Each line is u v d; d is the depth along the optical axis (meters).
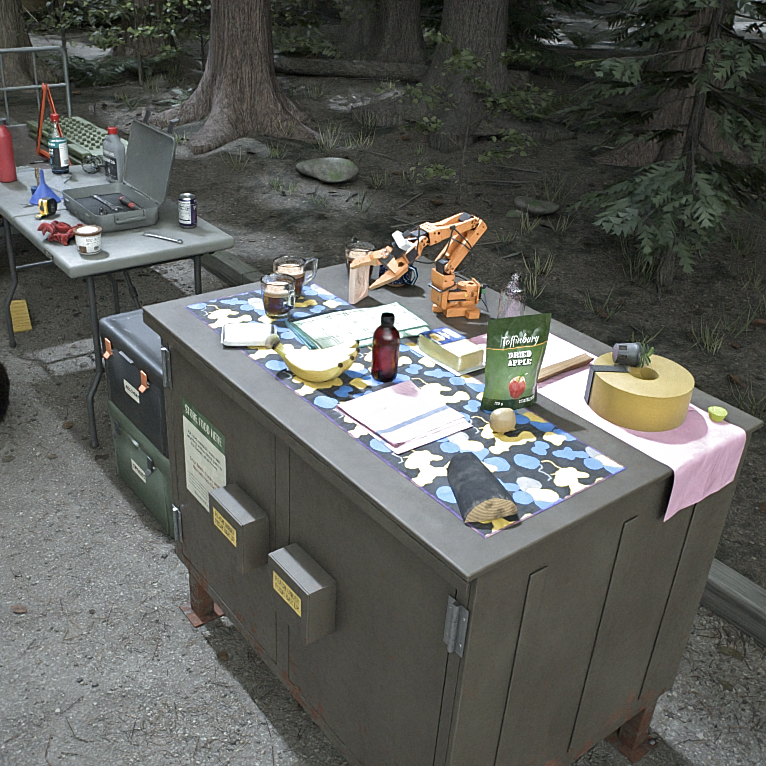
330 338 1.884
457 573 1.260
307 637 1.662
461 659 1.372
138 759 2.011
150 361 2.511
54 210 3.160
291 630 1.876
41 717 2.097
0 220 5.322
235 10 7.029
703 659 2.402
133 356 2.572
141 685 2.209
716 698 2.279
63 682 2.198
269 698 2.197
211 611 2.450
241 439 1.830
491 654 1.407
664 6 4.251
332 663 1.755
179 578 2.576
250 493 1.864
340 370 1.665
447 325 2.009
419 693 1.507
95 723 2.090
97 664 2.260
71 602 2.456
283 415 1.607
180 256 2.951
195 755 2.033
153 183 3.177
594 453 1.552
